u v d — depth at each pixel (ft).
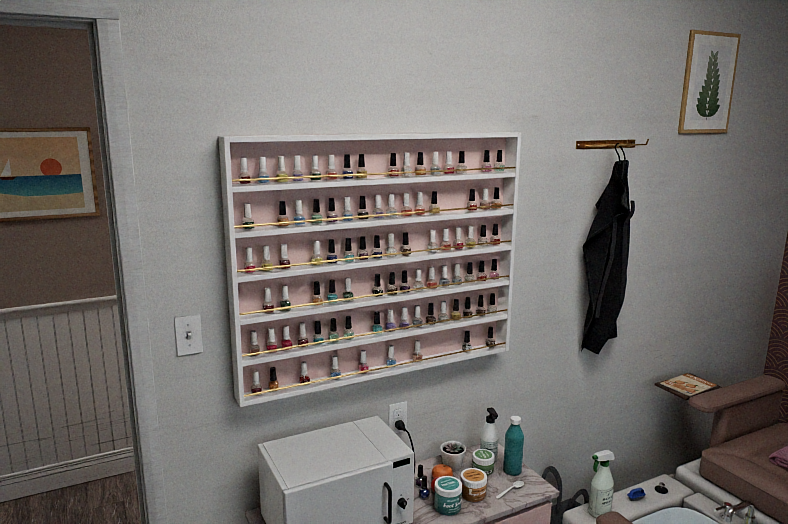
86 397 9.852
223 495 6.200
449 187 6.579
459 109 6.454
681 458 9.744
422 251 6.379
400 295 6.417
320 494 5.411
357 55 5.812
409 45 6.032
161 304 5.495
